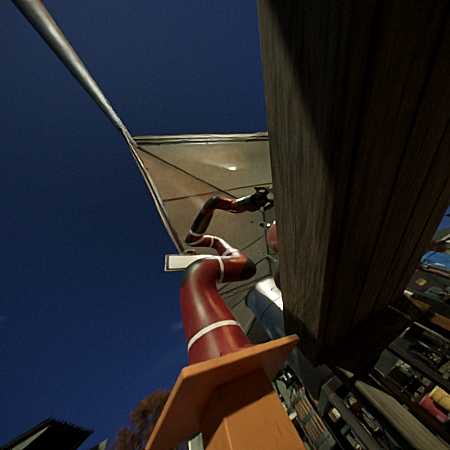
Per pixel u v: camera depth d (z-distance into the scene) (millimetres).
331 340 367
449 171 278
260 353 235
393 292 456
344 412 477
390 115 156
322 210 197
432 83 165
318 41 134
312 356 390
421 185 250
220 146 1621
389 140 170
